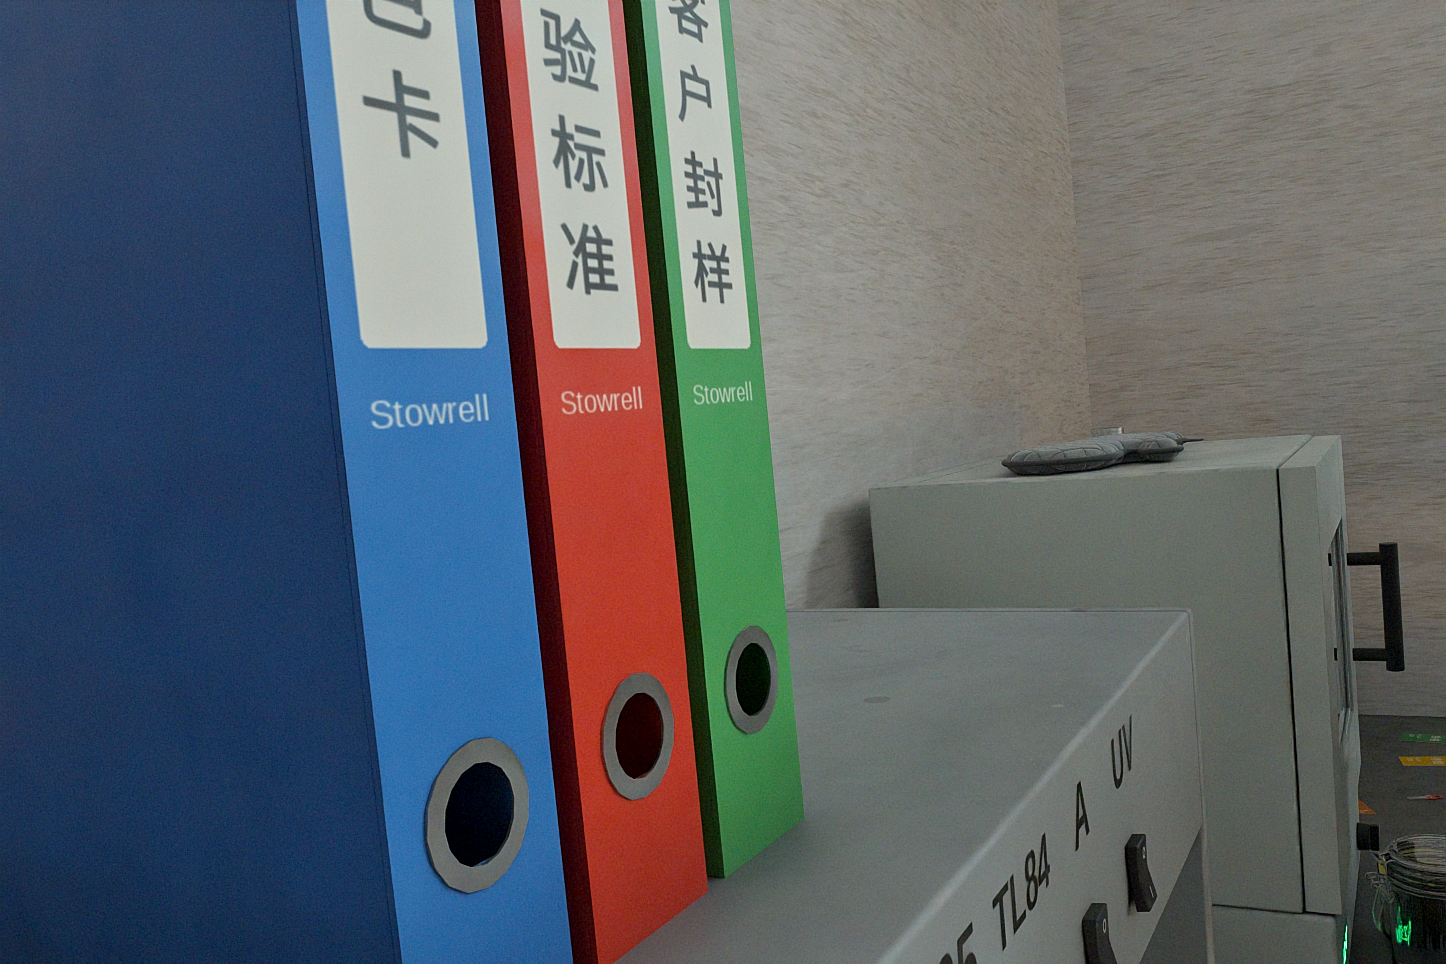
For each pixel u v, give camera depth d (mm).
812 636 739
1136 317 2492
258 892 272
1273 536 1192
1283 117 2321
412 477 261
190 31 256
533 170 303
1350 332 2299
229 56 251
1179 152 2420
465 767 269
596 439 320
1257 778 1220
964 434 1836
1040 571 1312
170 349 269
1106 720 515
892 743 492
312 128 242
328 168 245
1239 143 2364
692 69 374
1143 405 2502
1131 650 618
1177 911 726
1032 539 1313
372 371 252
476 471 279
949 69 1873
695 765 354
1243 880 1236
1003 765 449
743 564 385
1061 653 627
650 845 332
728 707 372
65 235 284
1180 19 2395
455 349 275
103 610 290
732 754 373
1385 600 1555
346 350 247
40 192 288
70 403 289
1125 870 532
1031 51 2306
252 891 273
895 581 1397
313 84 242
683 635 352
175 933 289
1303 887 1224
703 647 361
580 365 316
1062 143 2476
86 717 298
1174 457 1368
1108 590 1277
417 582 260
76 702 300
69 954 313
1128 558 1264
